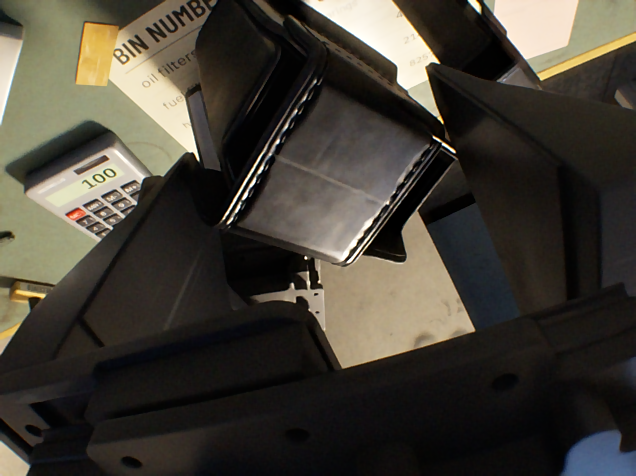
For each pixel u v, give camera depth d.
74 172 0.371
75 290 0.079
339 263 0.129
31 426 0.066
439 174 0.148
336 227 0.118
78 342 0.069
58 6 0.261
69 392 0.058
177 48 0.326
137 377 0.054
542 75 0.491
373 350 2.057
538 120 0.067
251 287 0.232
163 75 0.343
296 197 0.107
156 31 0.307
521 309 0.101
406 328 2.048
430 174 0.149
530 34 0.424
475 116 0.085
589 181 0.050
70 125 0.350
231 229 0.108
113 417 0.051
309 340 0.052
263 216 0.108
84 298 0.075
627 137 0.054
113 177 0.396
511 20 0.401
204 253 0.118
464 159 0.108
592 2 0.404
